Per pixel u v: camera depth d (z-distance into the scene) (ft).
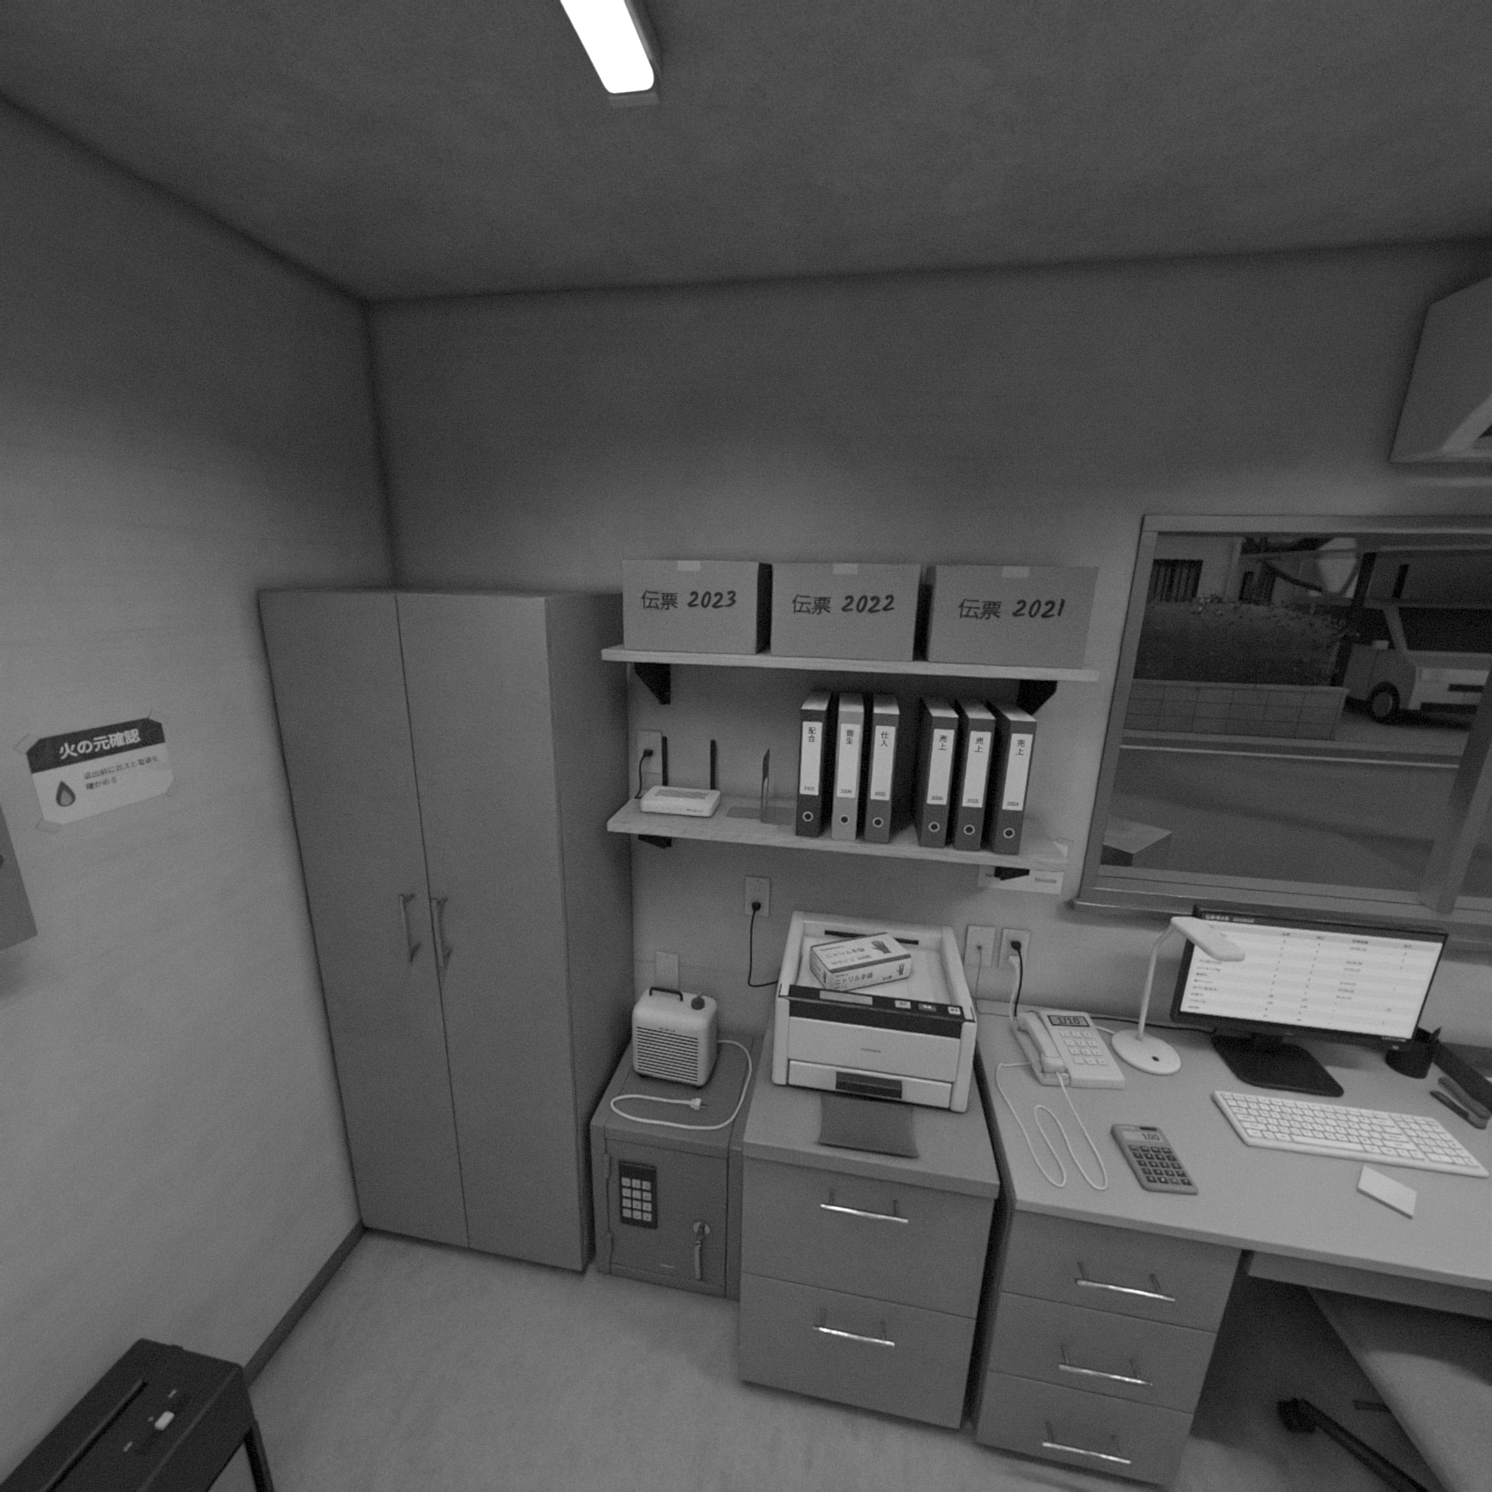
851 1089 4.554
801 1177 4.367
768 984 5.973
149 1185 4.130
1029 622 4.330
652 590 4.725
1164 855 9.455
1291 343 4.379
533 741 4.451
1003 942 5.786
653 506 5.393
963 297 4.643
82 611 3.571
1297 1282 3.878
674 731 5.859
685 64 2.807
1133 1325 4.154
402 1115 5.566
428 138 3.324
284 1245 5.210
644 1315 5.490
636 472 5.349
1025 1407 4.481
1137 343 4.530
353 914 5.109
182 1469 3.497
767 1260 4.603
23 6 2.583
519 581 5.762
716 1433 4.745
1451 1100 4.849
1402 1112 4.757
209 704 4.312
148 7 2.576
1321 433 4.474
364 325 5.407
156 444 3.887
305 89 3.001
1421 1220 3.945
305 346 4.860
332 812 4.899
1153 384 4.573
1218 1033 5.555
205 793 4.325
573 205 3.903
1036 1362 4.366
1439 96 2.898
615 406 5.248
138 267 3.732
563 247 4.411
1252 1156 4.364
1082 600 4.236
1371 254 4.192
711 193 3.751
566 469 5.443
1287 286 4.308
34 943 3.455
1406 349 4.281
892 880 5.847
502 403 5.400
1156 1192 4.091
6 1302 3.436
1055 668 4.339
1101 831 5.393
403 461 5.675
